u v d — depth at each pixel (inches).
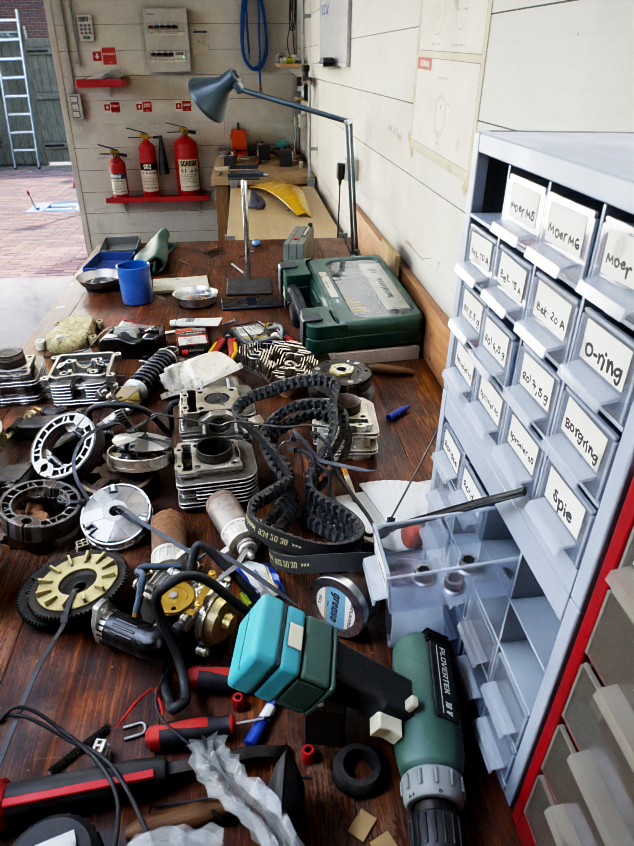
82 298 62.21
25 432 38.79
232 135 156.86
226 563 25.56
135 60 151.97
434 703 20.77
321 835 19.22
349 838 19.14
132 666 24.68
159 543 28.66
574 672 15.23
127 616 24.37
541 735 17.27
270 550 27.44
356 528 28.38
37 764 21.11
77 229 233.43
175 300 60.03
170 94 156.81
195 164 160.78
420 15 47.78
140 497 31.66
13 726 20.64
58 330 52.30
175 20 145.61
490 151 18.86
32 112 361.13
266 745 21.22
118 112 157.69
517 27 31.27
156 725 21.54
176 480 32.26
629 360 12.42
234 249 77.77
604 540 13.71
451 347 23.73
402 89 54.79
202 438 36.20
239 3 147.80
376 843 18.92
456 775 19.02
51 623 25.82
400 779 20.76
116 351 49.38
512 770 19.47
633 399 12.34
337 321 47.15
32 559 29.92
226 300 60.55
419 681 21.52
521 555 18.25
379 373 47.50
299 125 139.21
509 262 18.02
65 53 149.57
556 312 15.37
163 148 159.22
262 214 102.08
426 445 38.78
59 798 19.06
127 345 48.99
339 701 20.60
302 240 64.14
